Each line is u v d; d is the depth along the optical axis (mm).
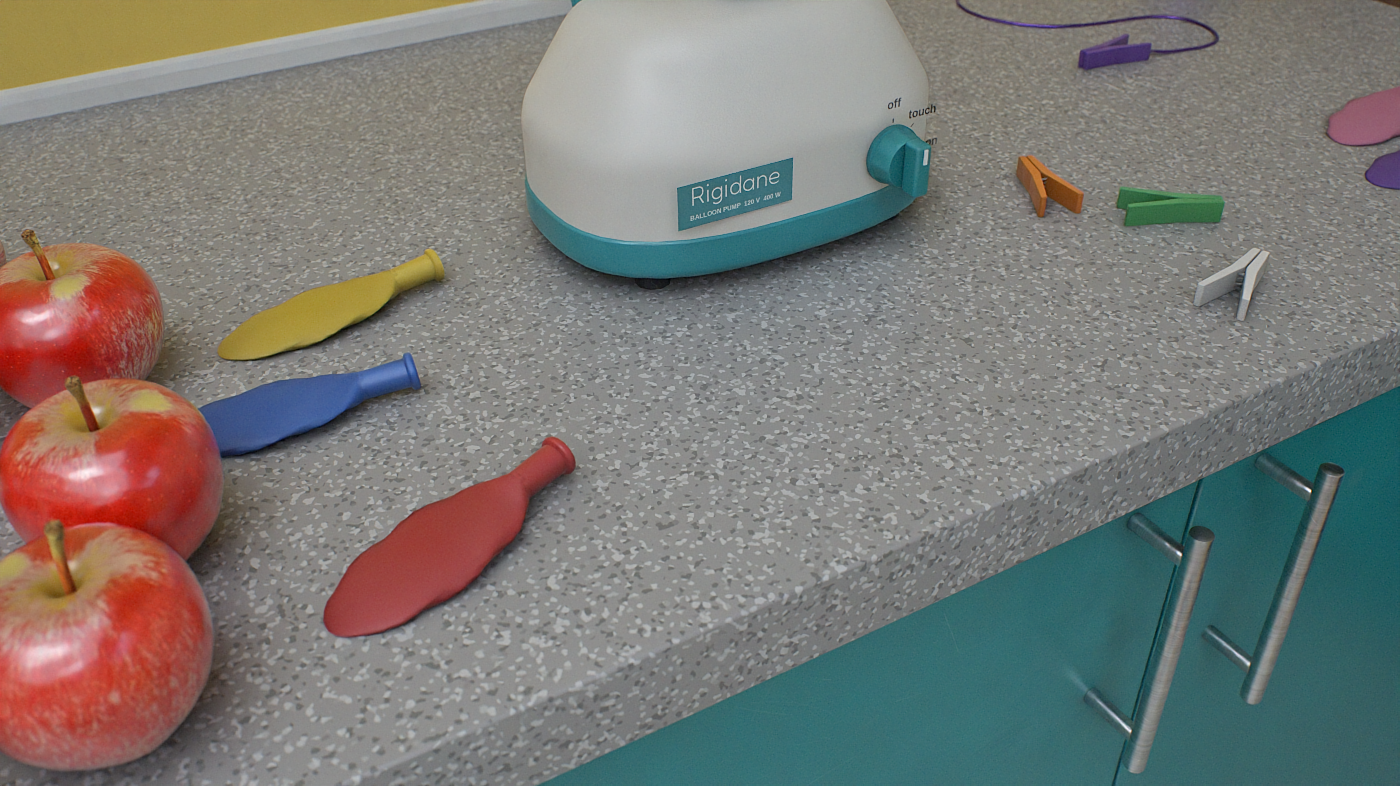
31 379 490
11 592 348
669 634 414
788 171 578
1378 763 1035
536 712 393
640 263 583
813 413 516
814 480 480
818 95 575
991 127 757
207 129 774
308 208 680
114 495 401
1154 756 774
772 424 510
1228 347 552
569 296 597
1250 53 858
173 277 619
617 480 482
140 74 815
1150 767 780
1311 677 847
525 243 642
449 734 381
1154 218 647
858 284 603
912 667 572
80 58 797
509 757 398
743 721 525
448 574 430
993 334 564
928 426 507
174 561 369
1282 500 683
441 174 713
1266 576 723
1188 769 815
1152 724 638
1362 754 998
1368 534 771
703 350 557
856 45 583
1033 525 487
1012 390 528
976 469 484
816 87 574
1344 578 787
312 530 460
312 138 759
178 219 672
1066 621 625
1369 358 563
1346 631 837
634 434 506
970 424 508
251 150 746
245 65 846
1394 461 735
